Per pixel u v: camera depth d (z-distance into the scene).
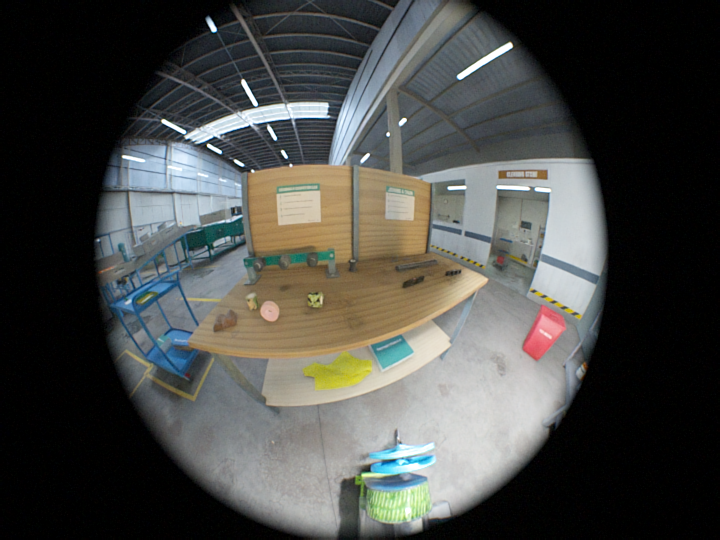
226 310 0.376
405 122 4.009
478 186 2.169
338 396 0.554
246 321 0.356
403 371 0.685
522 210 2.351
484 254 2.279
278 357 0.282
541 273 0.819
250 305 0.412
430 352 0.781
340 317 0.437
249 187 0.628
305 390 0.567
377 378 0.664
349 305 0.500
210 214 3.471
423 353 0.789
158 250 1.029
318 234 0.849
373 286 0.633
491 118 1.722
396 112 2.380
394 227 0.991
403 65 1.383
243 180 0.584
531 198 1.794
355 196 0.823
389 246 1.024
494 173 1.630
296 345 0.312
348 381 0.643
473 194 2.376
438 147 5.374
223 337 0.261
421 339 0.920
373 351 0.821
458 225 3.055
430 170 7.572
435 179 3.625
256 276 0.674
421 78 1.720
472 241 2.631
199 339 0.209
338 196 0.816
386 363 0.718
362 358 0.821
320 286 0.632
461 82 1.251
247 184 0.613
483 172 1.915
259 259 0.582
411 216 1.007
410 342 0.913
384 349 0.829
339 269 0.825
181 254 2.794
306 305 0.490
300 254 0.663
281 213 0.743
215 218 3.613
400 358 0.739
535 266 1.857
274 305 0.387
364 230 0.930
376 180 0.850
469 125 2.714
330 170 0.753
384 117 4.087
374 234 0.960
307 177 0.727
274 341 0.310
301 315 0.434
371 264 0.901
